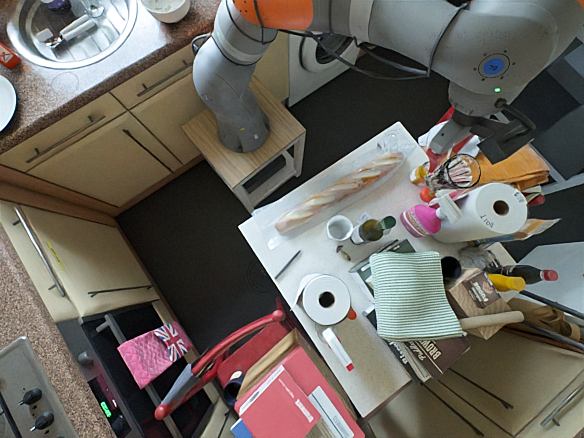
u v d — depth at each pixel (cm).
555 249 150.3
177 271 165.0
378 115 186.9
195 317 159.8
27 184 105.0
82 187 124.6
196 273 164.8
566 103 163.7
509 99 40.3
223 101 83.4
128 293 122.6
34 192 109.6
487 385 107.5
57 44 91.7
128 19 92.3
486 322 74.2
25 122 84.7
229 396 103.8
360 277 80.4
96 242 125.9
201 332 158.2
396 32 38.0
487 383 108.4
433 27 33.9
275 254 94.1
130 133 115.8
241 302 161.7
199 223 170.9
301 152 141.0
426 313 72.3
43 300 81.5
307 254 94.2
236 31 58.8
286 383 77.1
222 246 168.2
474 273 79.7
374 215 97.2
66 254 103.0
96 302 100.9
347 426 81.7
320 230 95.9
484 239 86.6
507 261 94.4
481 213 71.2
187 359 131.6
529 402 90.9
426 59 37.3
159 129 124.4
